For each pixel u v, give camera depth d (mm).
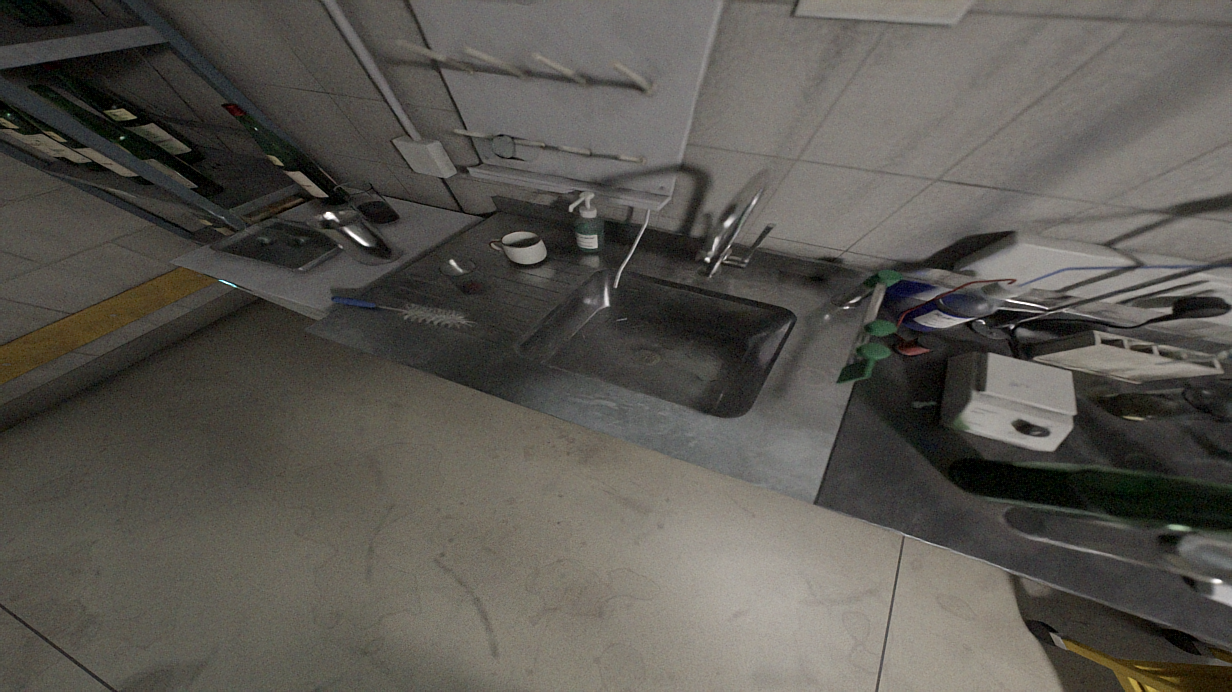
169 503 1198
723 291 715
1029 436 485
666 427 530
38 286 1215
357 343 635
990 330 638
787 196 581
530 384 579
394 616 1005
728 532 1135
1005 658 943
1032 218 482
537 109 560
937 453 503
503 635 977
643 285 798
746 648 958
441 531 1141
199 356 1590
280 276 788
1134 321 593
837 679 919
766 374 602
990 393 499
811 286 723
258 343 1635
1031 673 924
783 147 502
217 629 989
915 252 605
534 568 1076
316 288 763
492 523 1155
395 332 651
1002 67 348
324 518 1167
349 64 618
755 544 1113
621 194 656
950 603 1017
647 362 860
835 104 428
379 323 665
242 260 824
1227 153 354
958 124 406
